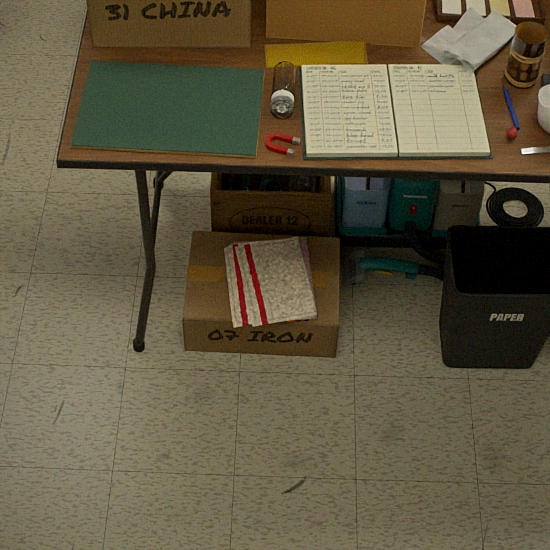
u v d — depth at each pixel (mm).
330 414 2879
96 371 2954
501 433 2848
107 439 2829
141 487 2747
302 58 2551
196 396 2909
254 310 2866
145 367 2963
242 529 2680
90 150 2371
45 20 3830
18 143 3466
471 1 2680
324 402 2901
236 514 2705
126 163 2353
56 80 3644
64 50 3734
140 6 2481
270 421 2865
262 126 2419
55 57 3713
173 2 2473
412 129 2395
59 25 3814
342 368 2966
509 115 2448
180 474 2770
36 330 3033
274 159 2359
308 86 2475
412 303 3100
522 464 2793
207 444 2823
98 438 2830
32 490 2738
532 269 2913
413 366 2972
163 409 2884
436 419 2872
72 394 2909
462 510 2715
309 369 2964
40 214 3288
